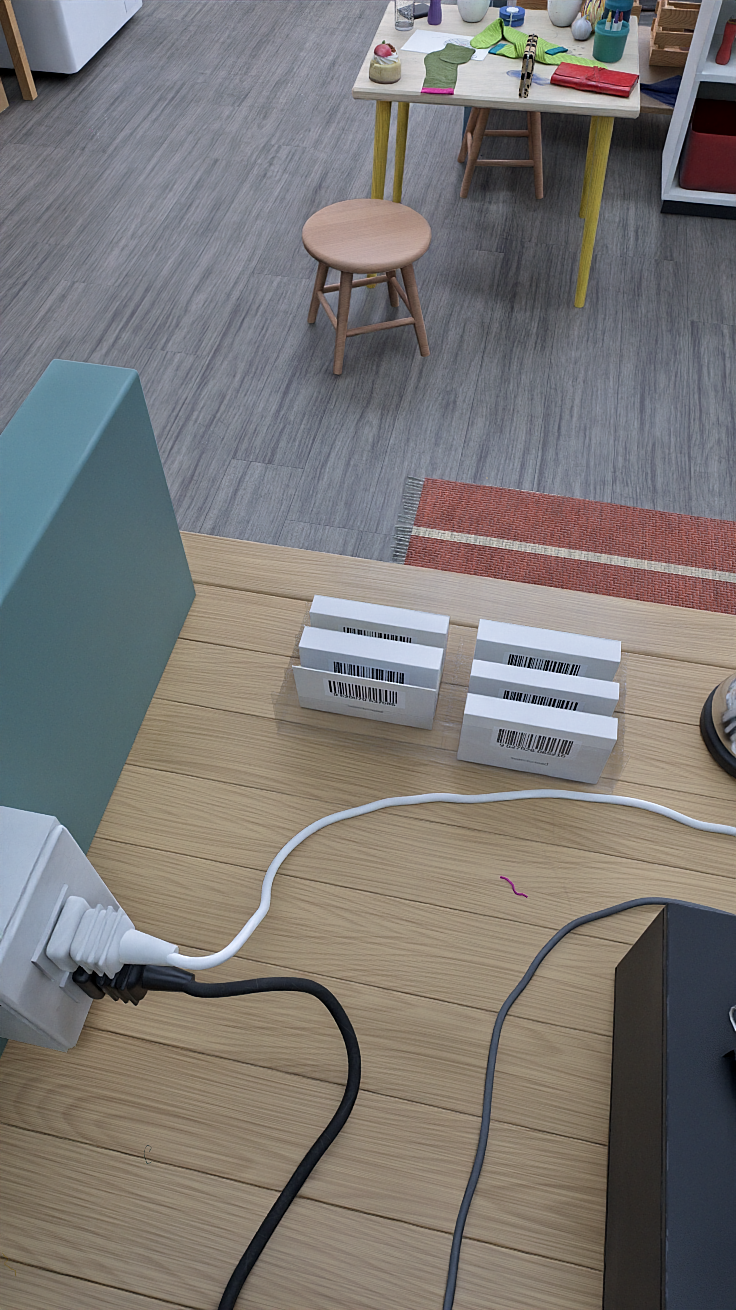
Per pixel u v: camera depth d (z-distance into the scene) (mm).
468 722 492
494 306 2425
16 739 396
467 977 457
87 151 2981
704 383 2219
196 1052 437
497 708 487
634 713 554
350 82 3308
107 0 3394
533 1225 393
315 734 545
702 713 544
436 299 2446
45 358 2290
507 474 2021
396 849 500
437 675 507
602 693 492
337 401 2181
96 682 471
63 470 412
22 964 348
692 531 1905
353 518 1938
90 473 425
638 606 605
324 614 527
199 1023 444
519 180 2851
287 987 412
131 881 489
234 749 539
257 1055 435
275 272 2530
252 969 460
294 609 605
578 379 2230
